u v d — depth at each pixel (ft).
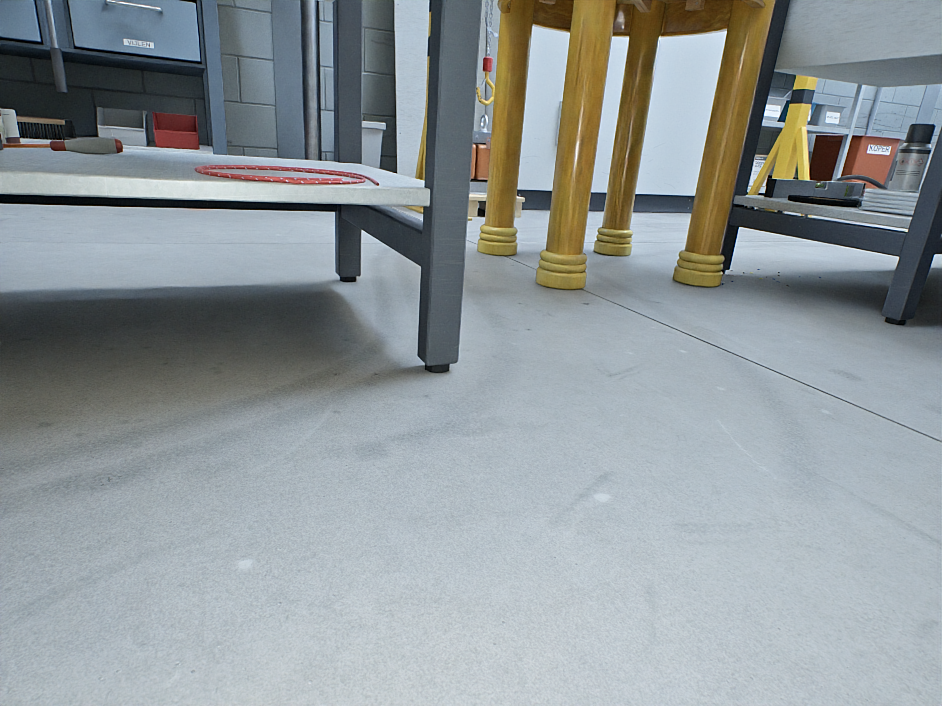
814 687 1.247
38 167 2.089
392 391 2.511
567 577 1.502
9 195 3.351
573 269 4.493
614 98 9.800
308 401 2.361
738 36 4.455
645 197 10.826
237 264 4.560
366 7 9.694
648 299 4.433
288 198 2.266
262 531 1.588
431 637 1.292
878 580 1.584
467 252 5.765
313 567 1.472
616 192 6.020
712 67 10.394
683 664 1.275
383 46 9.988
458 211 2.516
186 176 2.203
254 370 2.621
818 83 14.211
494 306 3.933
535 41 8.939
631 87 5.704
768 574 1.572
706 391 2.766
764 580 1.548
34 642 1.218
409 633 1.298
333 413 2.277
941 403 2.837
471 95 2.377
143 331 2.994
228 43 9.082
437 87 2.329
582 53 4.054
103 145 2.920
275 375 2.585
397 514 1.699
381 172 3.311
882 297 5.091
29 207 6.376
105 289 3.655
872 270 6.411
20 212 6.038
